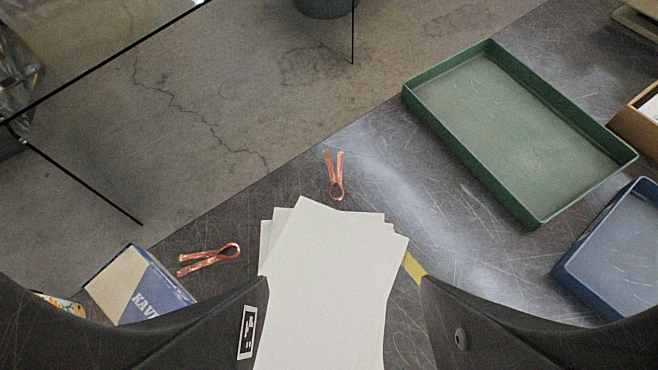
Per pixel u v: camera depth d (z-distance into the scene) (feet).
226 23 7.318
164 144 5.979
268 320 1.281
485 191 1.657
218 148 5.878
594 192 1.624
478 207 1.622
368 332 1.243
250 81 6.532
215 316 0.294
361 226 1.427
